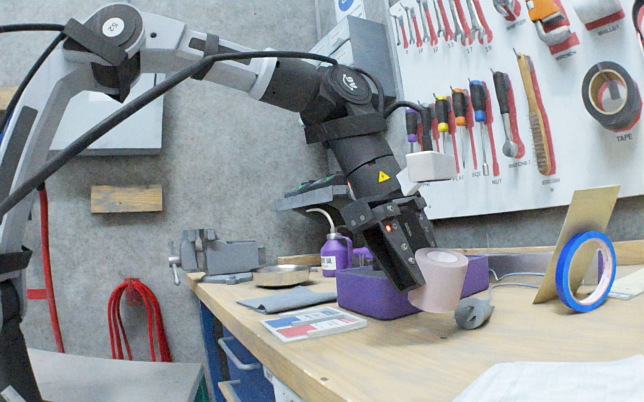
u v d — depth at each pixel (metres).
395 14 1.031
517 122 0.688
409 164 0.308
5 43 0.861
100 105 0.980
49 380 0.291
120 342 0.962
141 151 1.085
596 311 0.302
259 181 1.344
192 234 0.878
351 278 0.520
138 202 1.088
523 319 0.353
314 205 1.288
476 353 0.287
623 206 0.490
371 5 1.198
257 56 0.303
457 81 0.837
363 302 0.490
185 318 1.142
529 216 0.703
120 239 1.071
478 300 0.361
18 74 0.902
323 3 1.523
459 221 0.897
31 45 0.929
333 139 0.373
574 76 0.544
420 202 0.390
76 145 0.135
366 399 0.232
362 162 0.353
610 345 0.208
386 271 0.321
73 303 0.950
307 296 0.588
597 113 0.452
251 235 1.303
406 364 0.293
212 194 1.252
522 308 0.397
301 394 0.310
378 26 1.123
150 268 1.110
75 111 0.934
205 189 1.241
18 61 0.900
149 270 1.107
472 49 0.781
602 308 0.304
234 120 1.323
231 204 1.281
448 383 0.238
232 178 1.295
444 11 0.847
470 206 0.821
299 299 0.574
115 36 0.250
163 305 1.112
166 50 0.291
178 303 1.139
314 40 1.544
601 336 0.234
